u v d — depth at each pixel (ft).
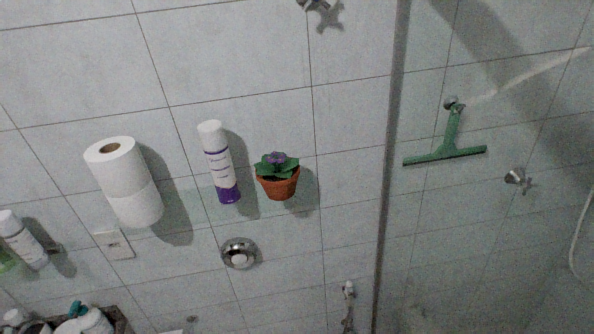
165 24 2.143
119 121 2.479
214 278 3.710
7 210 2.594
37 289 3.394
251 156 2.834
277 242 3.516
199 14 2.139
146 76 2.317
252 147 2.783
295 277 3.919
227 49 2.291
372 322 4.728
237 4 2.138
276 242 3.514
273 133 2.734
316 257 3.760
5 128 2.383
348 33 2.350
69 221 2.951
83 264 3.284
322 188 3.166
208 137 2.308
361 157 3.017
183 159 2.752
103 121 2.460
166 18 2.124
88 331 3.399
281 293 4.066
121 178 2.288
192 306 3.953
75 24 2.069
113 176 2.259
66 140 2.504
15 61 2.140
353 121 2.781
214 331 4.340
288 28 2.270
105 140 2.410
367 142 2.929
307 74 2.482
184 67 2.319
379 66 2.529
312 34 2.317
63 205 2.842
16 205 2.773
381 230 3.582
